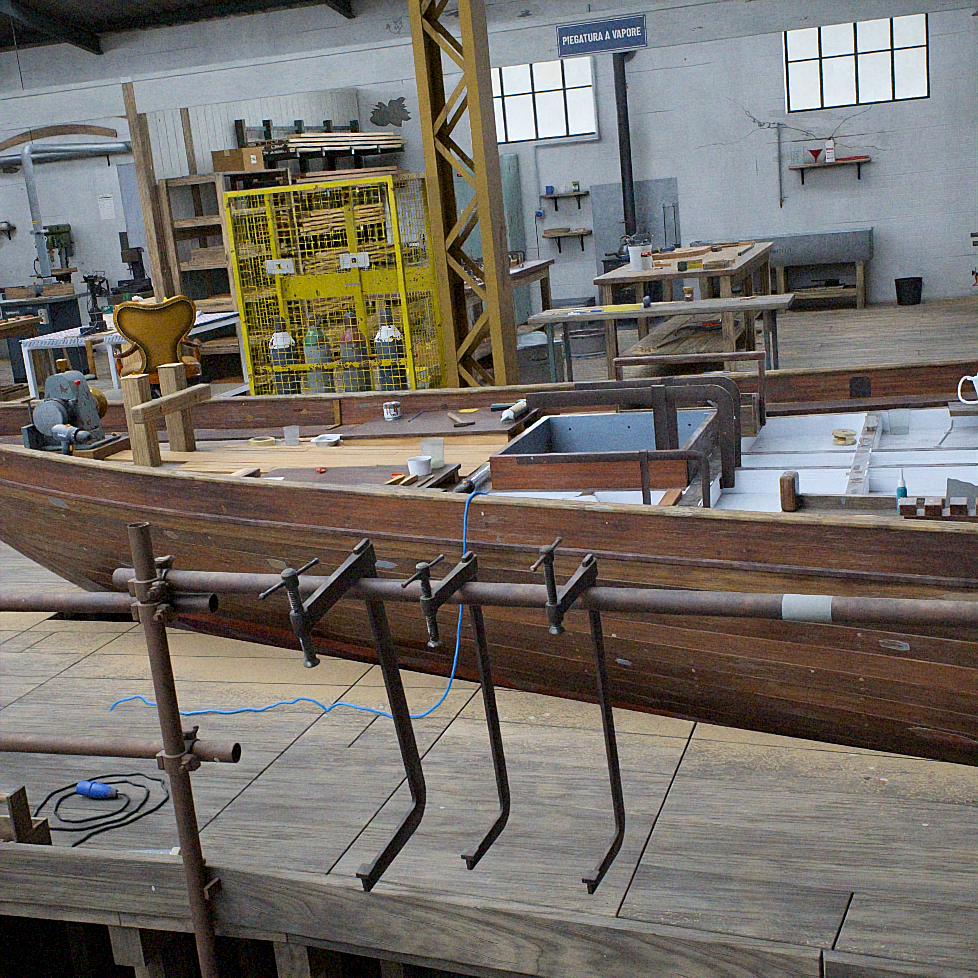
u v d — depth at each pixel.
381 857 3.046
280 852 3.662
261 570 4.952
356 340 8.887
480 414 5.984
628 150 14.174
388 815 3.811
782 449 5.526
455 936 3.046
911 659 3.730
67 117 11.309
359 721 4.498
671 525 3.890
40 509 5.474
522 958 2.985
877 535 3.599
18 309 14.342
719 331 11.579
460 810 3.797
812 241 13.654
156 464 5.594
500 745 3.011
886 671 3.795
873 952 2.946
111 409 6.270
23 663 5.429
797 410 5.806
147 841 3.804
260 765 4.232
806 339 12.006
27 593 3.301
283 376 9.202
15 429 6.256
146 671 5.190
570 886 3.340
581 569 2.723
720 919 3.131
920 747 3.973
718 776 3.845
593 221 14.793
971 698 3.710
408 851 3.596
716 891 3.251
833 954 2.692
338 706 4.647
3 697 5.067
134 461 5.578
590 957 2.909
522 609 4.379
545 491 4.805
